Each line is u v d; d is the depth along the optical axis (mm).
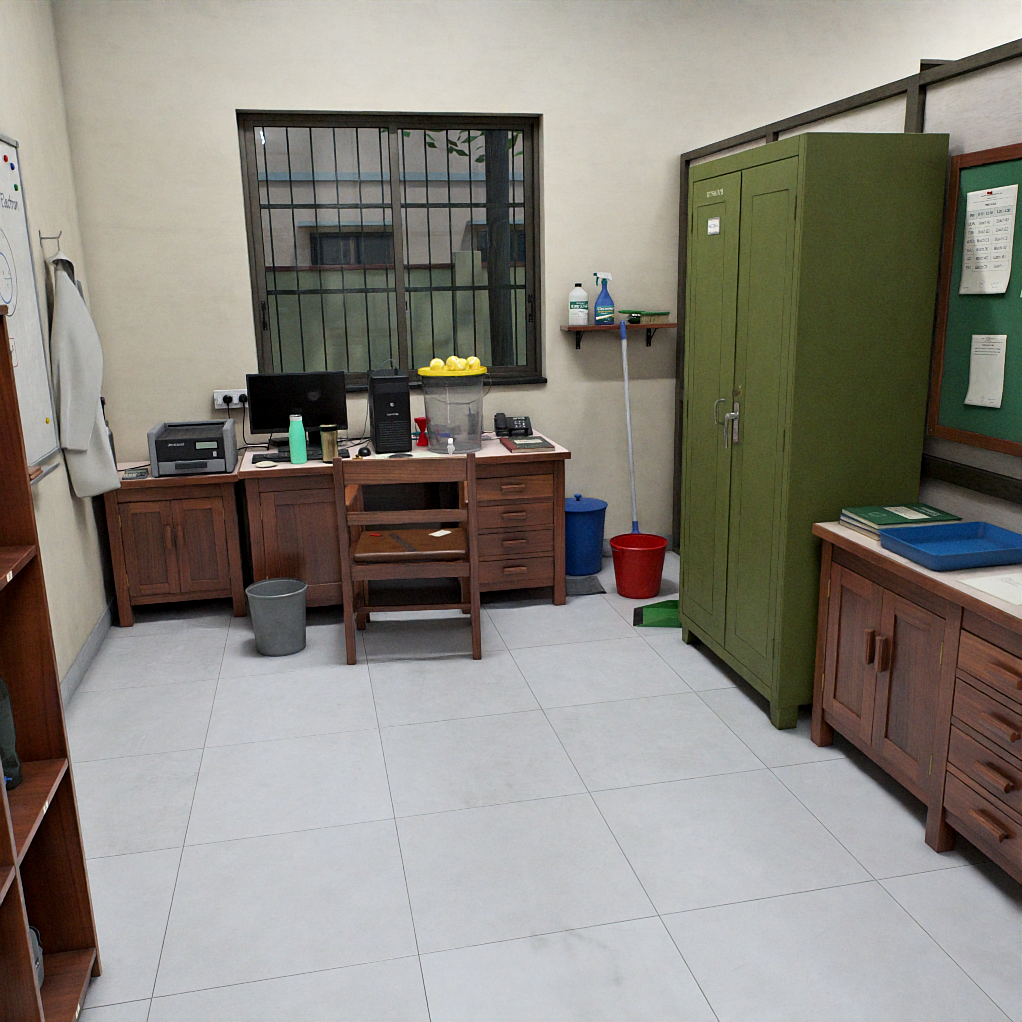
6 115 3407
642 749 3179
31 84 3771
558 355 5063
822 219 2877
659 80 4837
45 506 3541
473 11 4577
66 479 3868
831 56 4994
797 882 2468
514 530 4457
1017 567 2551
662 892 2439
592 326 4901
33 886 2100
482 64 4642
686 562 3971
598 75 4769
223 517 4404
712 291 3530
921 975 2133
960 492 3025
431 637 4219
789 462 3049
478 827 2747
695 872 2518
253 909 2408
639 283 5064
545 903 2406
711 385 3598
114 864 2608
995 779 2292
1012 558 2563
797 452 3043
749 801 2852
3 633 1960
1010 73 2690
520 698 3586
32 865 2089
